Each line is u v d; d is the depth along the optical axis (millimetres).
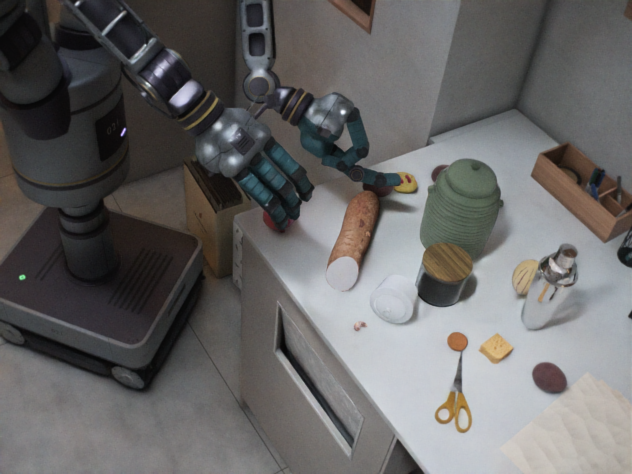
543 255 1713
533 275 1555
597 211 1745
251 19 1530
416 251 1685
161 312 2276
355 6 2139
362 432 1548
